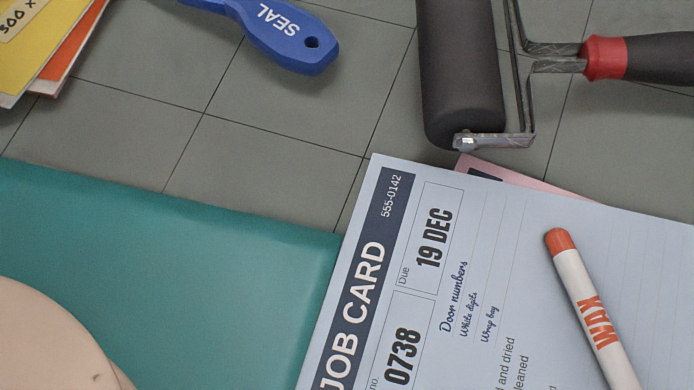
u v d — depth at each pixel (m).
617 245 0.438
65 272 0.442
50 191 0.467
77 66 0.525
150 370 0.414
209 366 0.414
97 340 0.423
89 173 0.485
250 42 0.509
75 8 0.527
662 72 0.470
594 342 0.402
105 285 0.438
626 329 0.415
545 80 0.508
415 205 0.454
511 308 0.423
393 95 0.506
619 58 0.468
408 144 0.488
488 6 0.481
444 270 0.434
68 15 0.524
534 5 0.538
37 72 0.503
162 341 0.422
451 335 0.417
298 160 0.485
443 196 0.456
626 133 0.487
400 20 0.535
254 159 0.486
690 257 0.434
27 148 0.495
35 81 0.502
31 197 0.466
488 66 0.452
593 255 0.436
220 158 0.487
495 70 0.456
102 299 0.434
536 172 0.476
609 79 0.507
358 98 0.506
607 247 0.438
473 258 0.437
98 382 0.344
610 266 0.433
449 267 0.435
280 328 0.422
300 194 0.474
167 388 0.409
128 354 0.419
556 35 0.525
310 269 0.438
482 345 0.414
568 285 0.418
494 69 0.455
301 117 0.500
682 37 0.471
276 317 0.425
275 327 0.422
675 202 0.464
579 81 0.507
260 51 0.510
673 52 0.467
